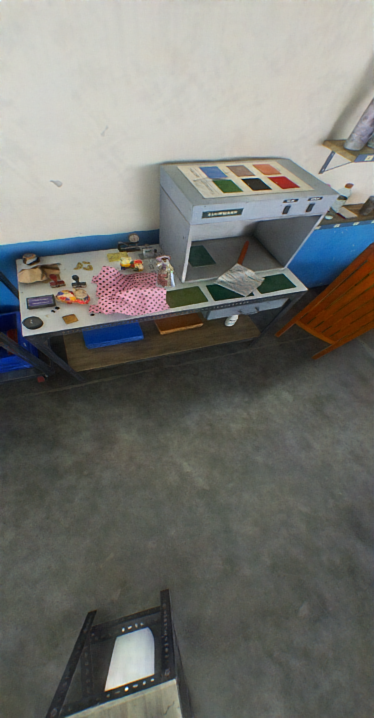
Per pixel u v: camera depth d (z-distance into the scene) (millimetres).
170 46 684
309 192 885
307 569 1205
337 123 987
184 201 842
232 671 1014
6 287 1381
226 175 914
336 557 1237
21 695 952
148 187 1043
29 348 1472
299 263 1892
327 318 1607
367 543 1275
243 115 882
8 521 1243
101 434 1500
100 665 1004
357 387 1776
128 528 1255
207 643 1053
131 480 1373
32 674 981
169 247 1168
